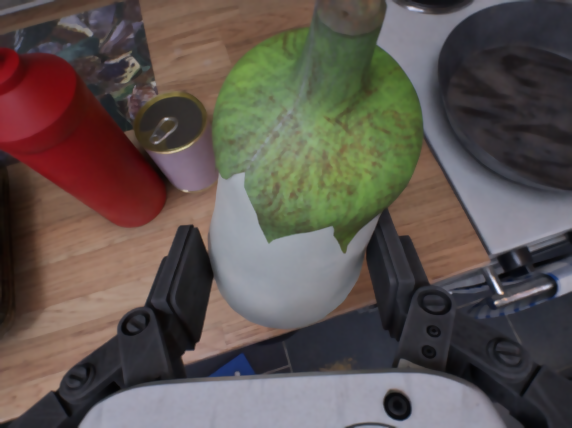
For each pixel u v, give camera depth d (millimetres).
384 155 65
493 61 449
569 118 412
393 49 479
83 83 249
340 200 67
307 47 51
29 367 341
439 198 391
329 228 77
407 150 69
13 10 537
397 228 380
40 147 232
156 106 344
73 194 306
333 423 69
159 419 74
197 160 350
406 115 68
